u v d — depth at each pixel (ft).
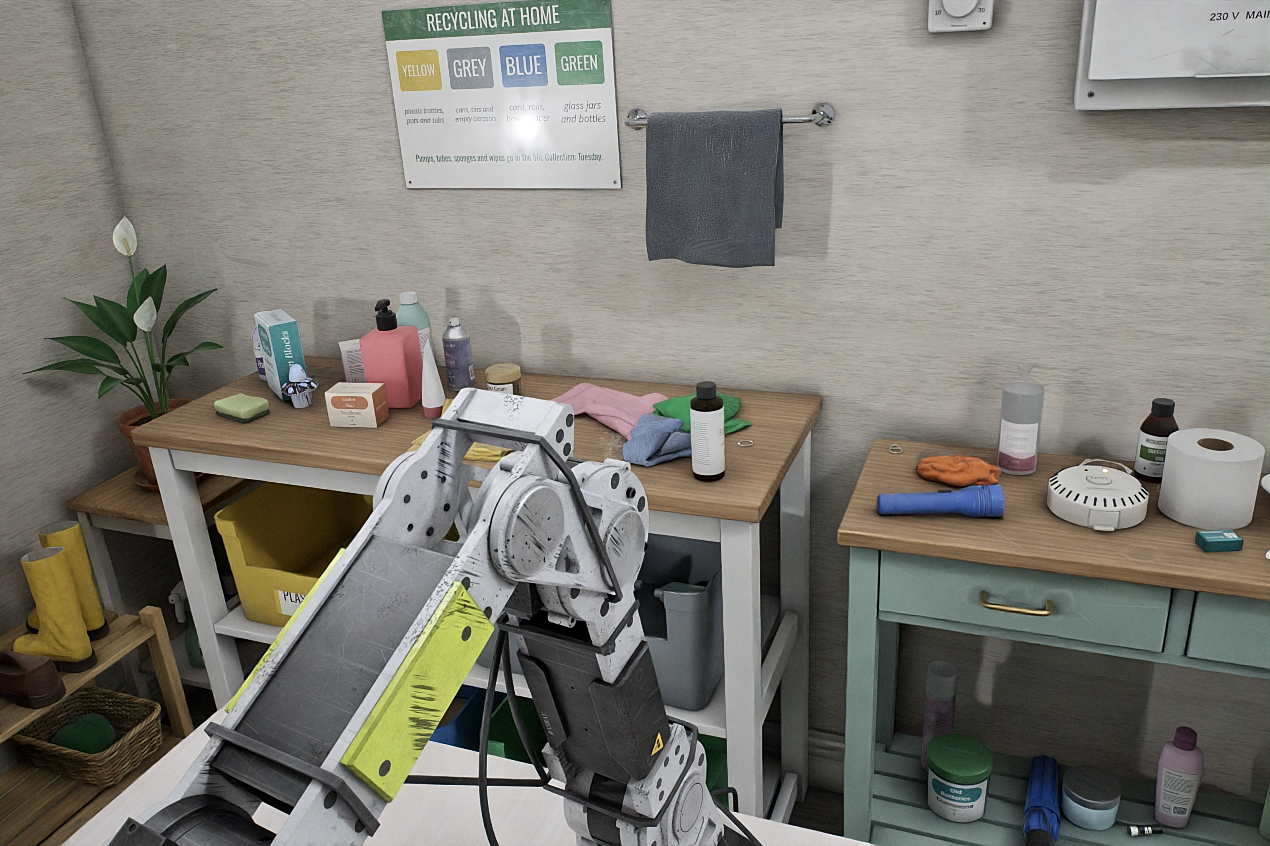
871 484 4.823
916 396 5.252
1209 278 4.547
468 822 2.768
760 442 4.882
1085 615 4.196
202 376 7.105
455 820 2.778
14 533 6.259
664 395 5.567
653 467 4.682
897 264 5.035
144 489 6.542
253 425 5.500
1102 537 4.229
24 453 6.276
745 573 4.467
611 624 1.771
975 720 5.843
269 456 5.216
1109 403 4.909
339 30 5.694
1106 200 4.583
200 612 5.980
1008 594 4.287
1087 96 4.221
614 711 1.841
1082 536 4.246
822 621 5.975
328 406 5.375
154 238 6.789
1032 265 4.803
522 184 5.616
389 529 1.514
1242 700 5.216
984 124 4.651
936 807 5.255
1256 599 3.914
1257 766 5.319
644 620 5.725
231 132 6.231
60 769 6.118
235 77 6.069
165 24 6.113
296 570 6.434
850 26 4.706
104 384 5.927
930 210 4.881
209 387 7.120
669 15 4.992
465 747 5.962
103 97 6.499
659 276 5.534
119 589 7.042
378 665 1.315
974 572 4.307
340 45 5.727
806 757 6.240
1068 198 4.637
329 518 6.705
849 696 4.782
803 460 5.392
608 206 5.491
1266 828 4.986
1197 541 4.119
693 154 4.919
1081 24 4.316
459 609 1.362
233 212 6.458
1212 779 5.439
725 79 5.007
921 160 4.811
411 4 5.475
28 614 6.397
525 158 5.550
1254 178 4.340
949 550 4.262
